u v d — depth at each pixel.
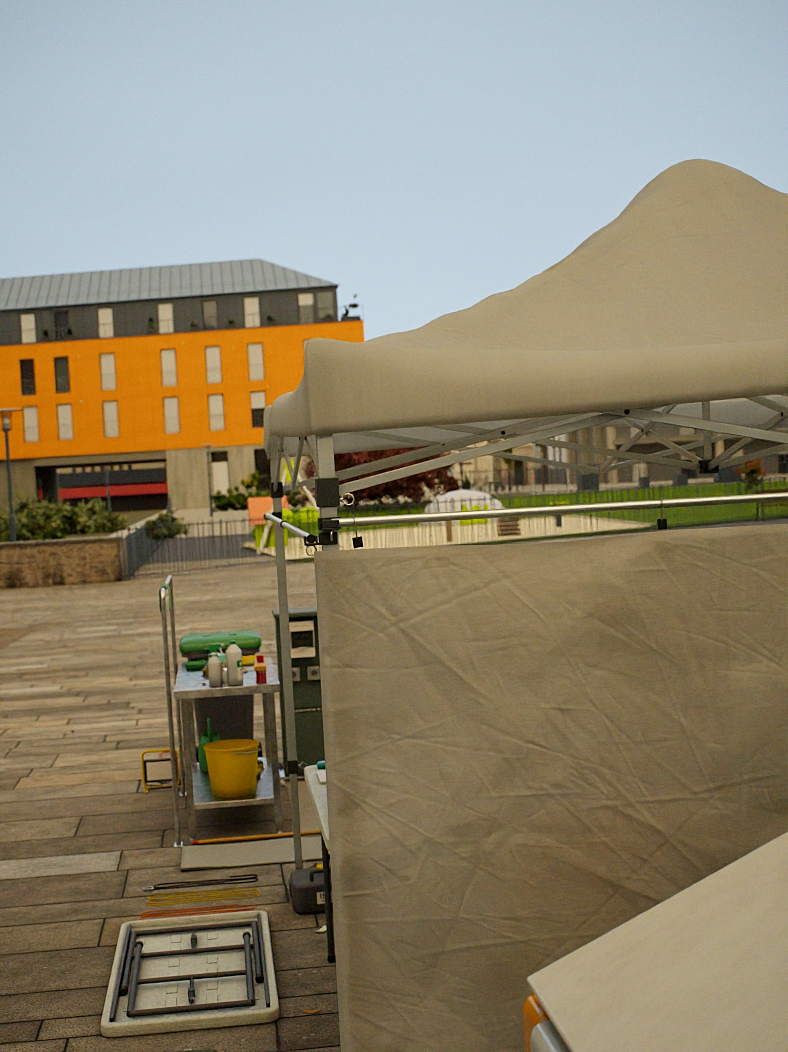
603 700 3.612
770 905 2.279
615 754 3.629
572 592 3.602
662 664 3.649
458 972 3.598
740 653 3.668
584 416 6.721
